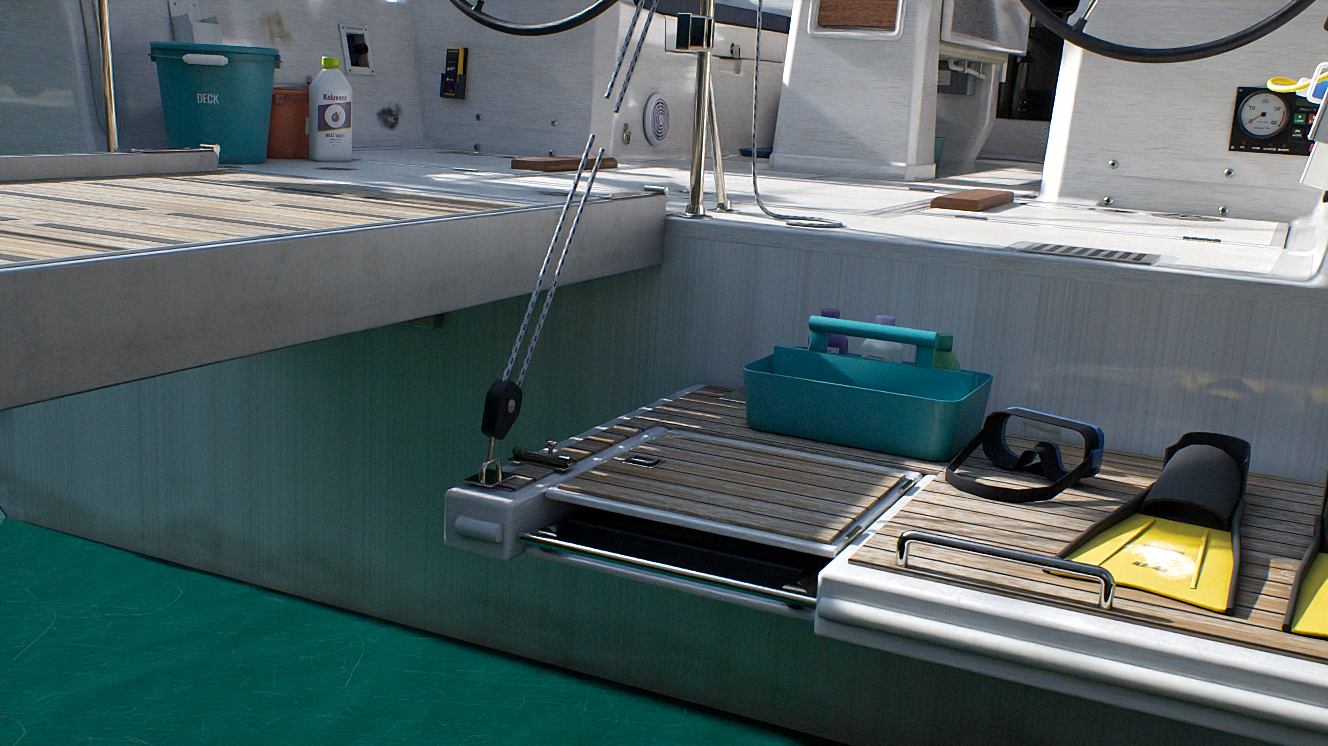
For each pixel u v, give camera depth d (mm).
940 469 1872
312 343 2741
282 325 1482
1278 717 1266
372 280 1616
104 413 3043
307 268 1506
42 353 1200
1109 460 1971
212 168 2751
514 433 2559
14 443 3196
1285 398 1954
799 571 1558
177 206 2074
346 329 1584
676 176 3340
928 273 2155
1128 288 2024
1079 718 2169
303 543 2844
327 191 2452
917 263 2160
